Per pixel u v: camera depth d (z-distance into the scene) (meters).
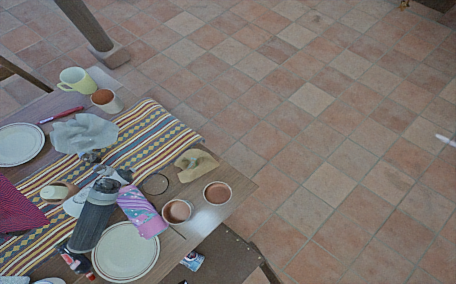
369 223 1.353
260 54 1.830
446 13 1.897
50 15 1.953
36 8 1.980
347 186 1.435
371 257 1.285
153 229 0.570
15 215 0.630
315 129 1.583
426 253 1.298
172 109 1.630
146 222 0.574
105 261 0.603
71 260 0.572
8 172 0.701
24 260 0.611
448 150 1.536
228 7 2.024
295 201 1.397
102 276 0.585
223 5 2.033
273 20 1.972
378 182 1.448
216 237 0.904
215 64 1.783
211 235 0.907
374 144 1.547
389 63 1.810
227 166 0.717
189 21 1.955
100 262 0.599
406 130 1.589
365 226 1.346
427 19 1.996
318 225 1.345
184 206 0.669
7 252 0.618
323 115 1.625
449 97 1.695
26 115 0.775
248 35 1.903
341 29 1.943
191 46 1.849
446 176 1.469
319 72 1.769
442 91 1.715
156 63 1.780
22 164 0.711
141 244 0.625
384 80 1.747
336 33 1.925
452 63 1.816
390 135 1.573
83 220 0.541
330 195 1.413
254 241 1.309
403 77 1.760
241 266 0.867
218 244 0.895
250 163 1.485
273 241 1.310
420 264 1.277
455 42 1.896
